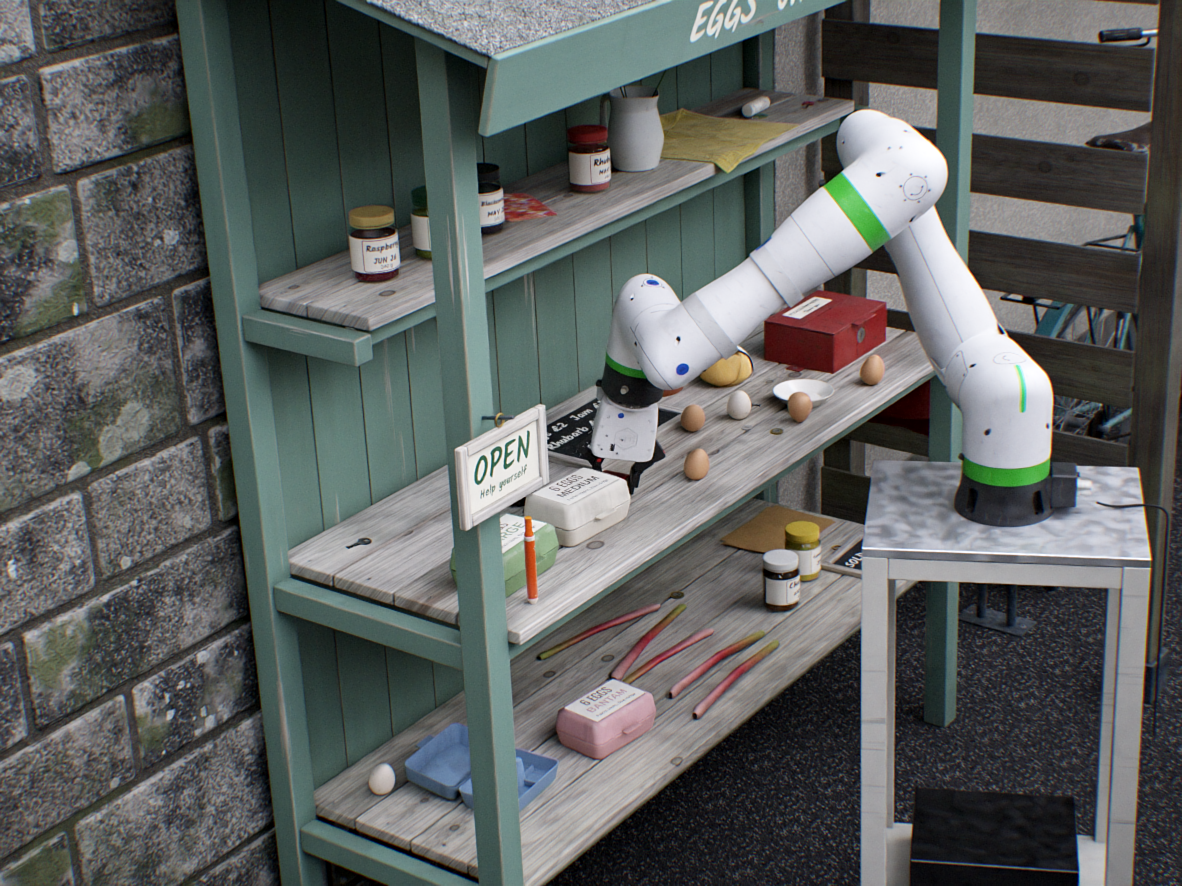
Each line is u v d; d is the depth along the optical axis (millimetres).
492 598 3052
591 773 3559
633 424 3421
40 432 2996
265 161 3171
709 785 4291
